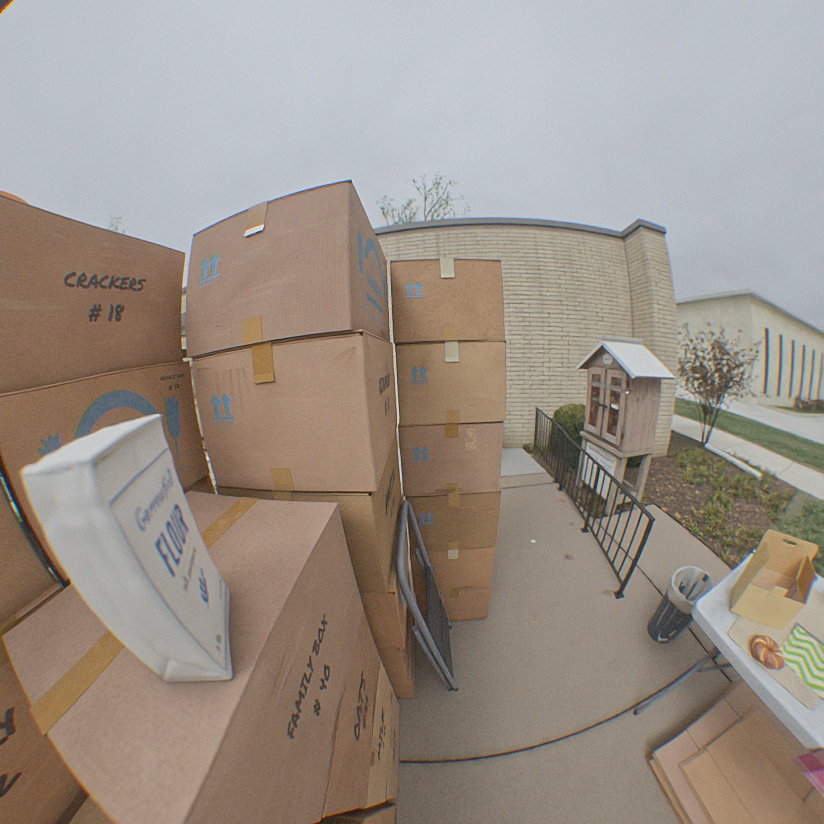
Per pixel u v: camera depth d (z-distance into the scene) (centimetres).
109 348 25.0
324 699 22.9
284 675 17.6
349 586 45.8
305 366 44.6
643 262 260.3
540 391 382.0
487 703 73.9
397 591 62.3
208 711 7.1
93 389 21.2
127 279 25.6
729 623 25.2
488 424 100.1
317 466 49.2
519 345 371.2
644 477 198.5
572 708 58.4
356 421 47.2
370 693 42.9
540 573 158.6
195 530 19.7
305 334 42.6
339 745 19.1
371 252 57.6
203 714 6.6
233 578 25.2
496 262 85.0
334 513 43.9
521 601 137.4
